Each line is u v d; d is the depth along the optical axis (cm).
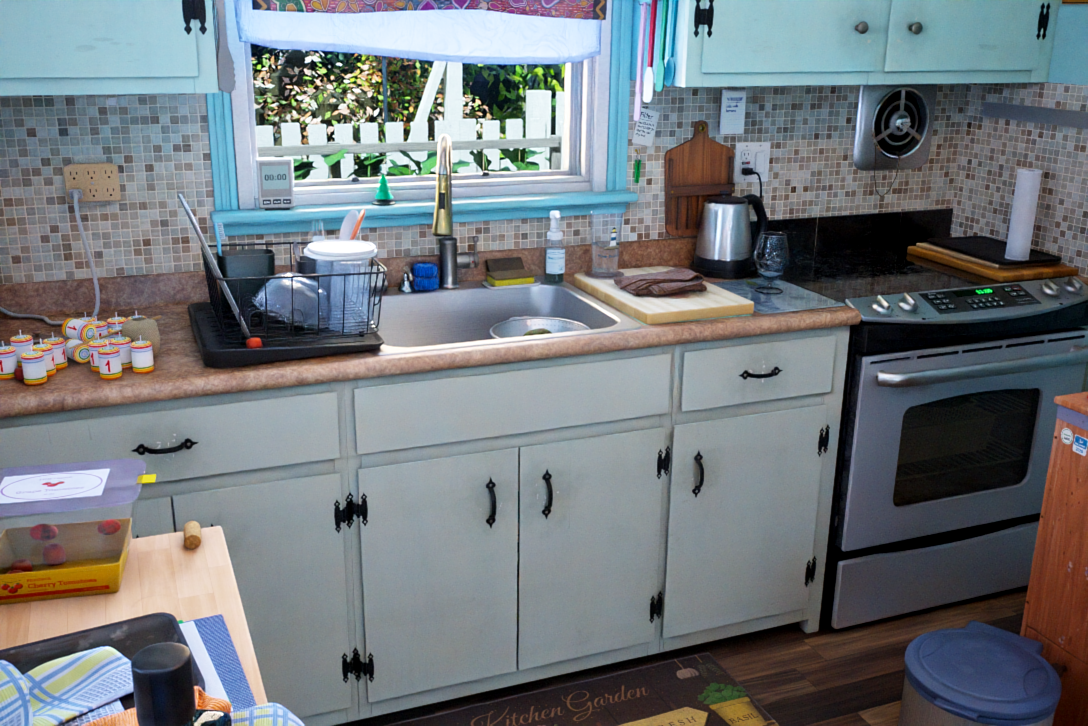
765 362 260.6
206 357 215.8
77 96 244.0
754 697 266.1
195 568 140.9
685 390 254.3
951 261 311.4
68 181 245.3
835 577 288.8
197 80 224.1
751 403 264.2
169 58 219.9
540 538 251.1
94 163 247.0
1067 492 216.4
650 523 261.7
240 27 242.1
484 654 254.7
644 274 274.0
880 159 328.6
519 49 268.0
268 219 261.9
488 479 241.4
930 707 208.9
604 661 270.5
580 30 270.8
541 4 267.0
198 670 114.4
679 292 269.1
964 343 280.5
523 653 258.9
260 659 233.3
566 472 248.6
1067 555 218.1
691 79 266.0
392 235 280.7
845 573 285.8
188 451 214.2
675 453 258.5
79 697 109.7
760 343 260.0
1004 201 326.6
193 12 218.8
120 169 251.7
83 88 216.7
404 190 279.4
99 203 251.6
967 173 339.5
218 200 261.3
